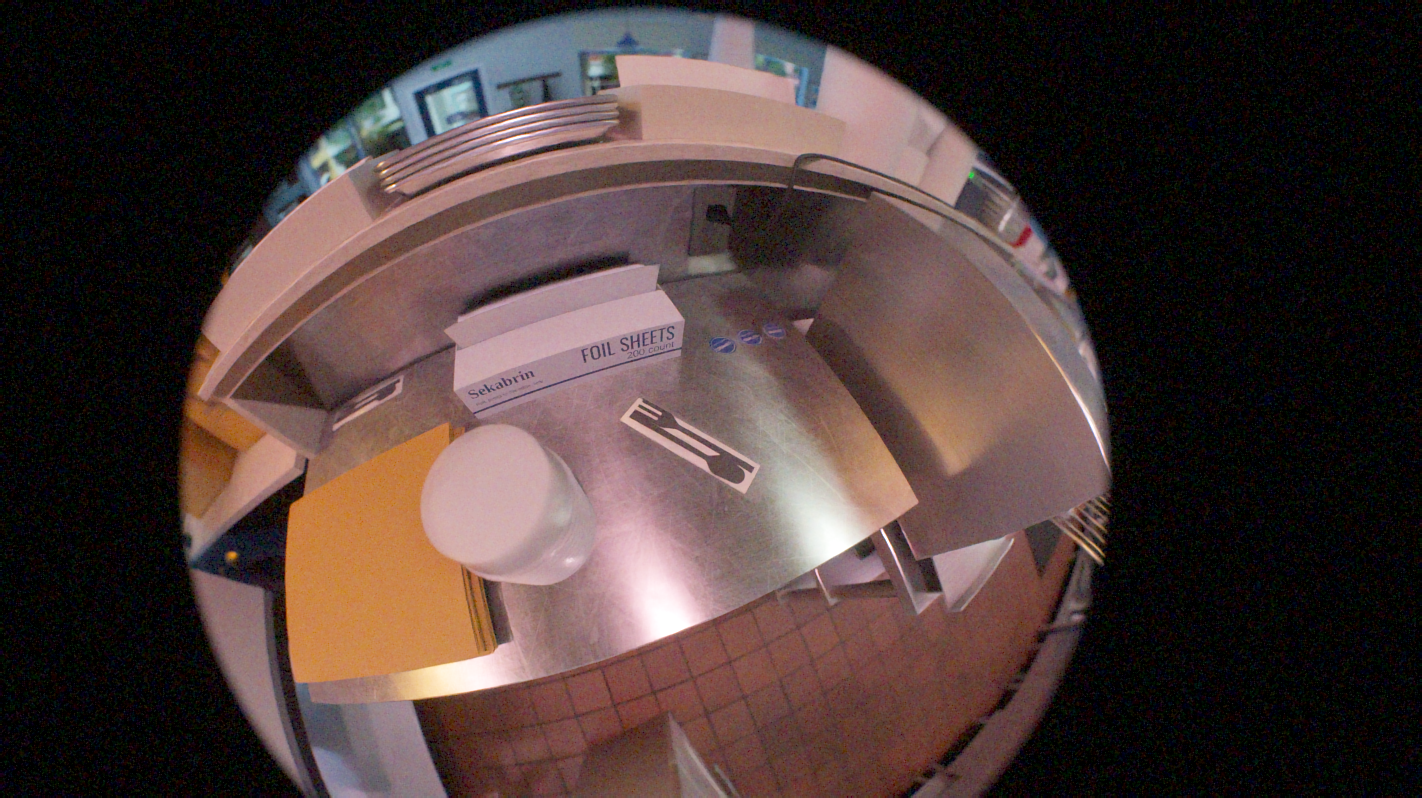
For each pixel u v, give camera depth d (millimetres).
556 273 377
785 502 291
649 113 165
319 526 251
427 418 347
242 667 196
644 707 913
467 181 159
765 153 200
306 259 135
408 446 293
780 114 171
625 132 206
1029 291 173
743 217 371
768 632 1011
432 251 271
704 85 178
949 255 167
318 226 119
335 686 200
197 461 195
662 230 365
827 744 801
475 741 830
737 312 416
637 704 918
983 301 156
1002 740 395
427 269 288
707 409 339
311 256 137
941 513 287
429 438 296
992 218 272
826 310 376
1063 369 96
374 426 347
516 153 170
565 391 355
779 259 465
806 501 291
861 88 120
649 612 252
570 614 252
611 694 936
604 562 271
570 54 1458
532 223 298
